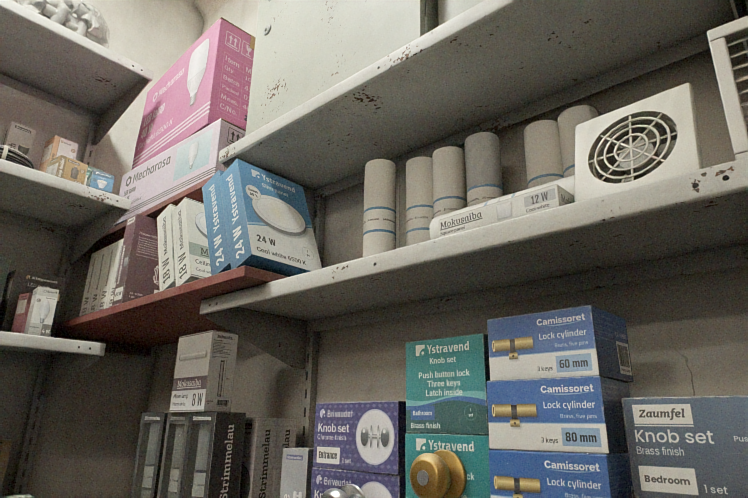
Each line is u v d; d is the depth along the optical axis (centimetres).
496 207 66.6
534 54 86.7
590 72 90.8
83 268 166.7
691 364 73.7
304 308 114.0
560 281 87.1
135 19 198.3
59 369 145.9
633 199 54.8
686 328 75.2
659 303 78.3
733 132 51.9
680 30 81.0
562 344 60.2
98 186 140.2
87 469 156.1
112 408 164.7
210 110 133.5
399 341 109.4
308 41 114.3
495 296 94.5
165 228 118.8
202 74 142.0
